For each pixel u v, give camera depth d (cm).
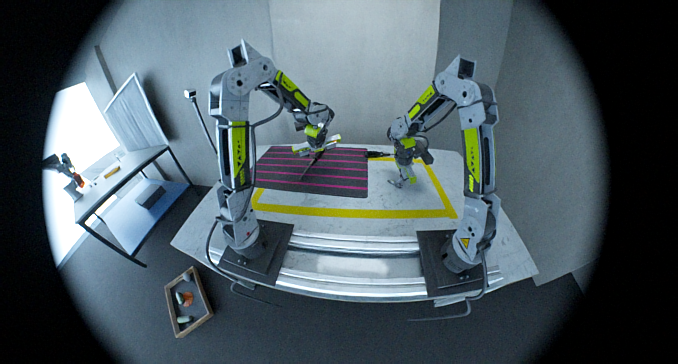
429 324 61.2
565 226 38.6
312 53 72.7
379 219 47.9
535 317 34.3
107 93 83.4
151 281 78.0
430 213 46.9
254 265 32.3
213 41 70.7
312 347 60.1
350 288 29.3
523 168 81.7
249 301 81.7
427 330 58.7
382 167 69.2
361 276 34.5
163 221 136.2
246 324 68.8
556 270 37.2
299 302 83.1
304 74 81.8
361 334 64.7
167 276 85.6
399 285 28.7
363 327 67.9
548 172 56.2
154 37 59.5
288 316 75.5
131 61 69.2
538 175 65.7
